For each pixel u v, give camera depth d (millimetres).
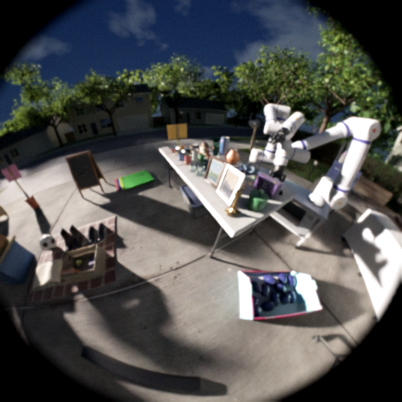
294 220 1087
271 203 665
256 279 870
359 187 2021
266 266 960
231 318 641
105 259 977
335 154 3489
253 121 3782
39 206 1570
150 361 390
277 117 1036
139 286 835
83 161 1652
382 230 467
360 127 350
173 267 998
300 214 1102
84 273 716
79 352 307
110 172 2766
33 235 1030
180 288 846
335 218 1354
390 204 1411
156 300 756
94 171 1799
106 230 1296
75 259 890
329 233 1148
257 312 552
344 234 990
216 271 965
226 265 1008
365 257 584
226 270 968
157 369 351
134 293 781
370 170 2231
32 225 1169
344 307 437
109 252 1060
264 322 578
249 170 1015
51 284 619
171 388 242
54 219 1353
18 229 1029
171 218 1513
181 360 414
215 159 759
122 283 835
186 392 235
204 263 1032
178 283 880
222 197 704
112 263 967
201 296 793
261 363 344
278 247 1113
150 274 932
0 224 969
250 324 586
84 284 747
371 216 638
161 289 832
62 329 389
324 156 3990
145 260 1040
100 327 510
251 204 601
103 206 1677
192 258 1075
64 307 534
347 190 546
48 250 863
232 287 840
